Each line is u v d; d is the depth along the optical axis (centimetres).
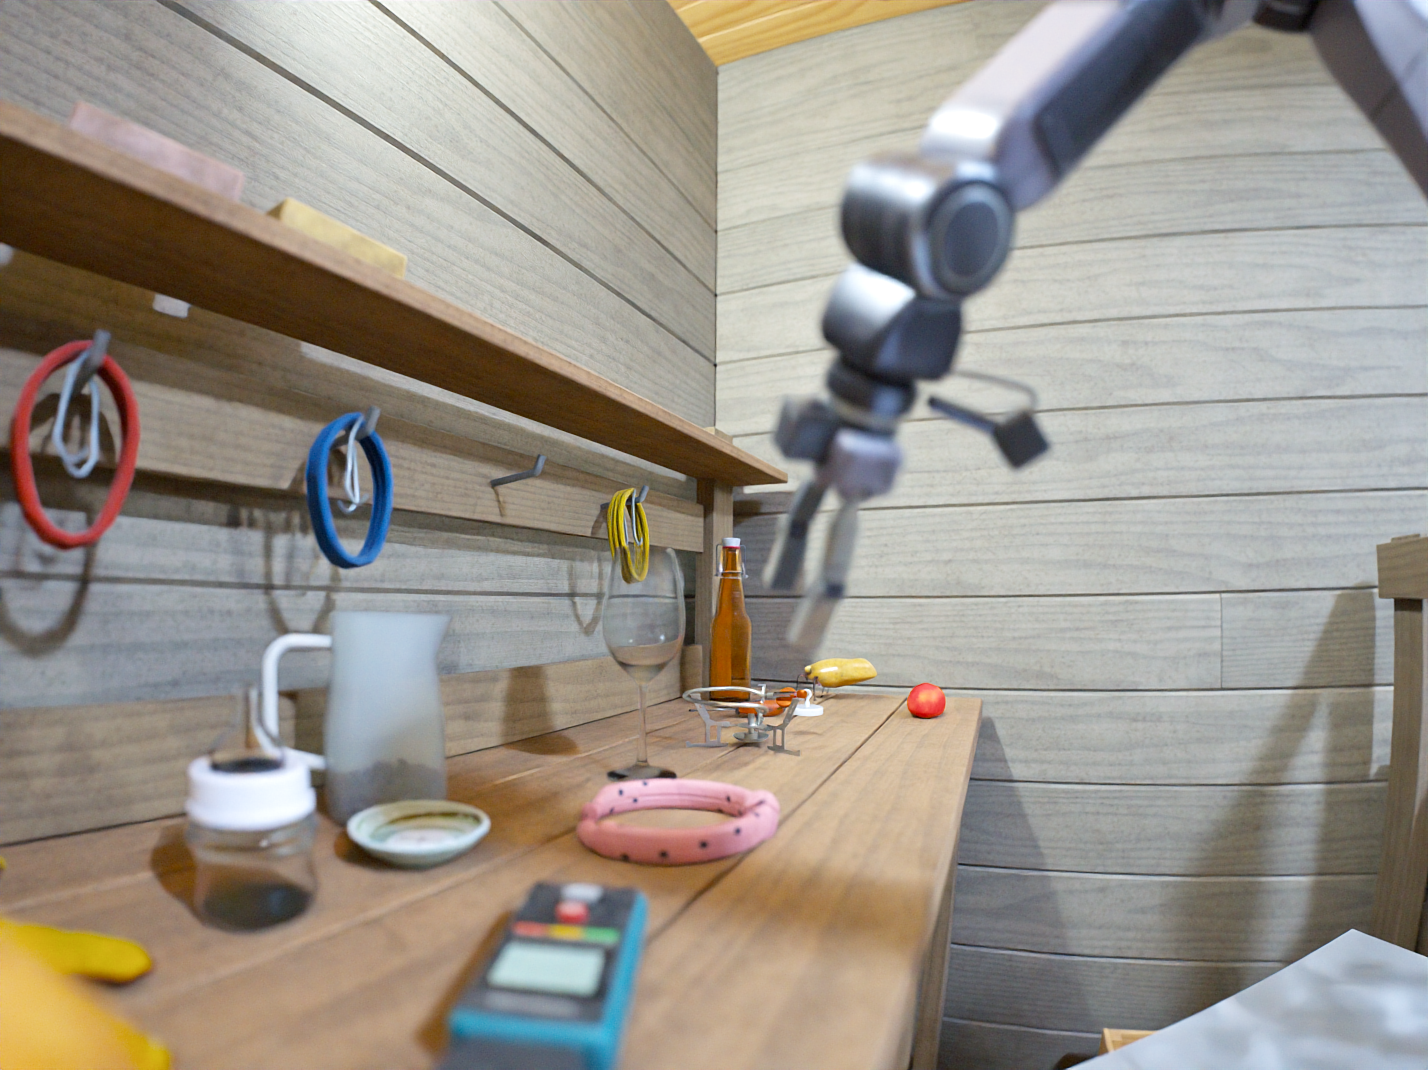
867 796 54.9
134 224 29.9
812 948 29.3
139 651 40.5
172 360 39.3
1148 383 101.6
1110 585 102.5
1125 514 102.2
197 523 45.5
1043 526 108.7
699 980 26.4
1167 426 99.7
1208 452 96.2
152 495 42.0
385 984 23.8
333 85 54.6
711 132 143.6
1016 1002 100.4
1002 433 29.1
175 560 43.7
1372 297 82.4
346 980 23.5
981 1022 102.9
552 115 88.7
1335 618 83.8
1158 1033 36.0
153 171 27.3
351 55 56.0
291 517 53.9
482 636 76.4
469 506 68.5
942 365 26.7
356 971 24.4
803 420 28.3
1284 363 90.3
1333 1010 32.5
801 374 131.8
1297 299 89.2
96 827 32.4
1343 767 80.3
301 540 54.8
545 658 87.0
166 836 34.5
